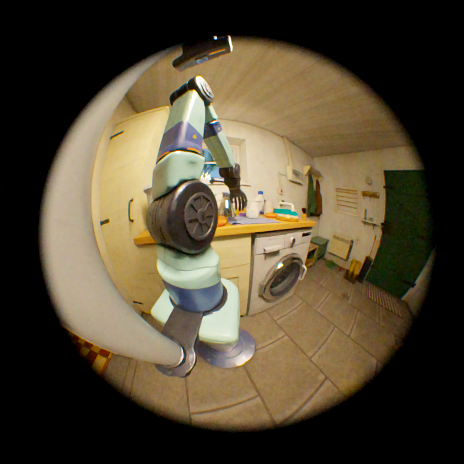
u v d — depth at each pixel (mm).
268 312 805
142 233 391
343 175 803
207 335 105
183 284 131
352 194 753
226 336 108
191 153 113
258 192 1025
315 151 1052
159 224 114
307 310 663
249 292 700
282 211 906
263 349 350
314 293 878
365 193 446
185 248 129
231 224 512
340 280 849
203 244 165
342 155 583
